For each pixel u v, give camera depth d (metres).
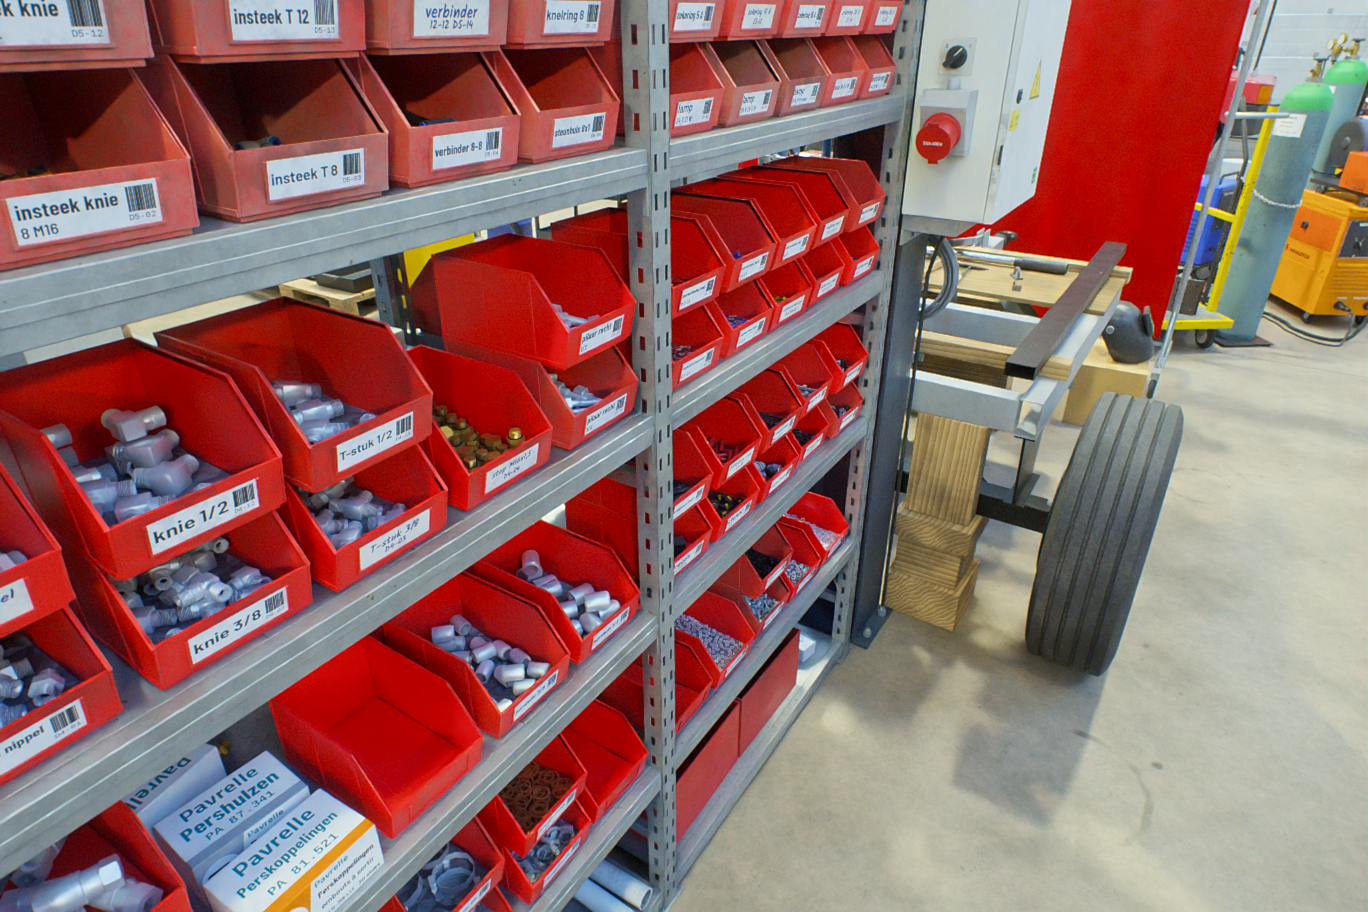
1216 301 4.748
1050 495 3.337
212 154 0.656
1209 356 4.695
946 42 1.714
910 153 1.846
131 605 0.805
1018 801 2.039
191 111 0.649
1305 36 12.015
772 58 1.351
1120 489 2.038
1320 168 5.283
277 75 0.801
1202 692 2.367
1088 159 4.129
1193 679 2.414
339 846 0.943
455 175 0.856
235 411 0.760
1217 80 3.723
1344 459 3.608
